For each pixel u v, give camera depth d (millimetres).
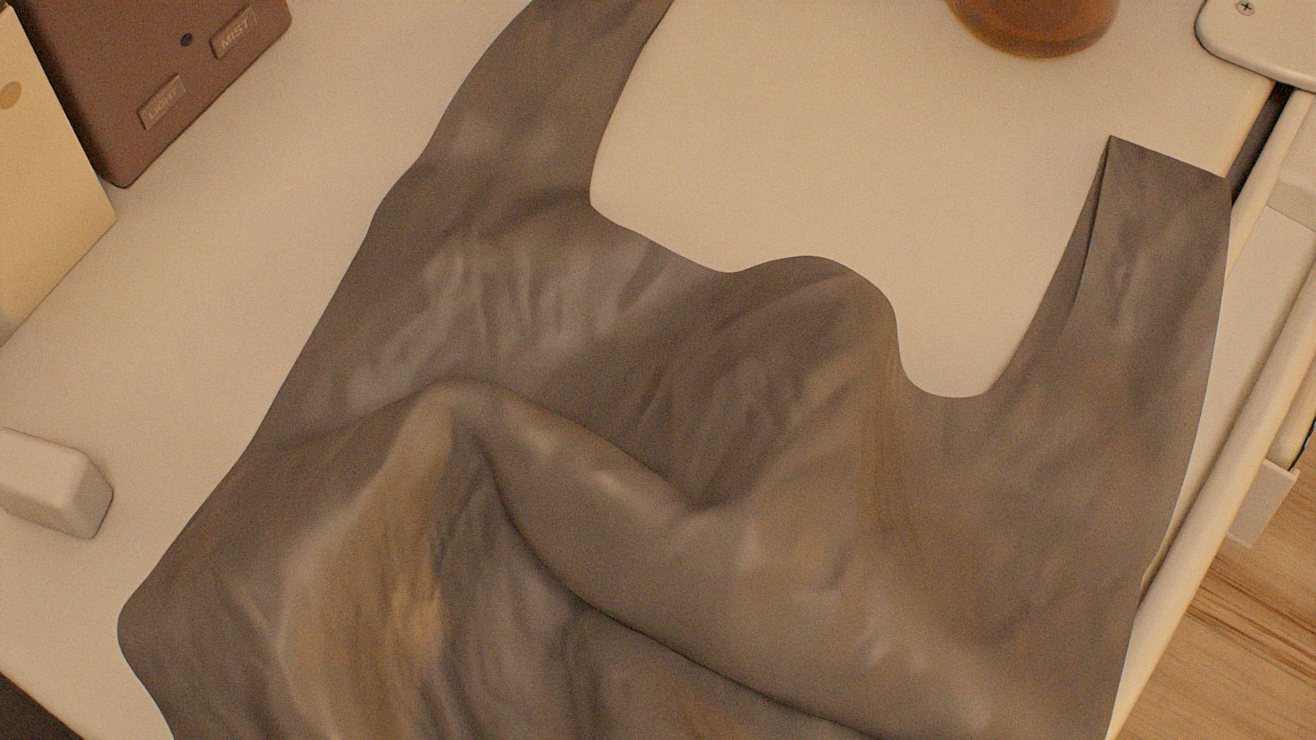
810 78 653
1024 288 607
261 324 607
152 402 593
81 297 614
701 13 669
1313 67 642
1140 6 668
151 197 634
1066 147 636
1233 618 1417
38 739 1059
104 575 562
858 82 651
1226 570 1438
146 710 539
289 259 619
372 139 644
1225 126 640
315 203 631
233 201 632
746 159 635
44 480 541
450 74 657
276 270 617
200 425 588
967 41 660
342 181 635
